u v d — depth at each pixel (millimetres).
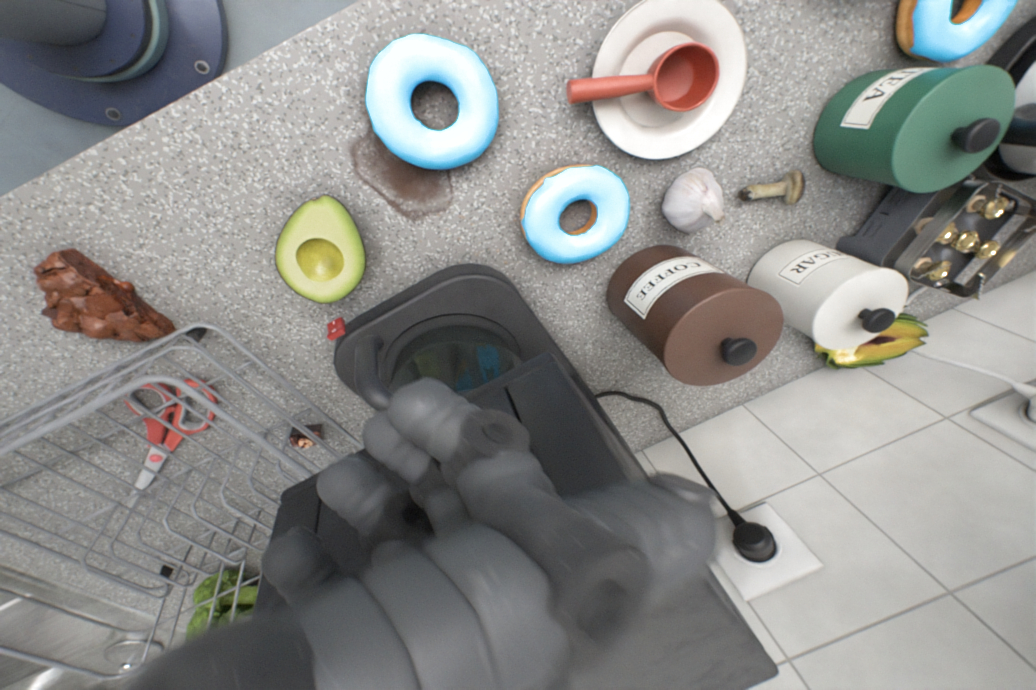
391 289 456
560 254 435
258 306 438
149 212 377
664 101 401
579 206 449
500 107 388
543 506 61
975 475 478
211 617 522
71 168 351
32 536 531
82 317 386
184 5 942
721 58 389
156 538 571
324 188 394
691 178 423
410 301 425
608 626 54
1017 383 497
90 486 510
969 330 604
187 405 455
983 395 535
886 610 426
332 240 387
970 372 561
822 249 490
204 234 394
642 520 62
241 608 598
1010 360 553
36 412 421
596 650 54
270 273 424
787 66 417
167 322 425
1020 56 442
